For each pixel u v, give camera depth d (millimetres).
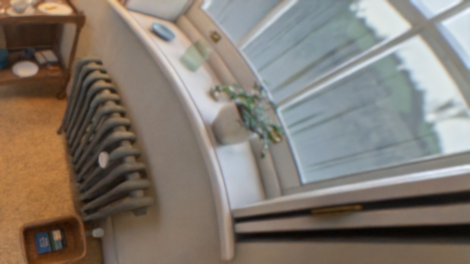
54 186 1204
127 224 838
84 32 703
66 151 1229
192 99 311
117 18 422
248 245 233
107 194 669
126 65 522
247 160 295
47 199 1195
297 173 184
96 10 506
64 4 601
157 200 584
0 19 549
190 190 414
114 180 678
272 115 210
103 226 1106
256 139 276
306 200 106
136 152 533
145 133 568
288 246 140
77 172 1074
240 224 253
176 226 497
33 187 1203
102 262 1156
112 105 549
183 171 428
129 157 543
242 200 283
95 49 683
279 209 156
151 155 568
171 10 306
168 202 524
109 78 572
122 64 543
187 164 406
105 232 1085
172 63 323
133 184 521
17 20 567
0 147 1231
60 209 1189
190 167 396
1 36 1375
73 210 1189
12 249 1165
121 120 541
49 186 1204
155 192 589
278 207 157
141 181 520
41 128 1247
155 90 436
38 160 1221
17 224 1180
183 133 388
